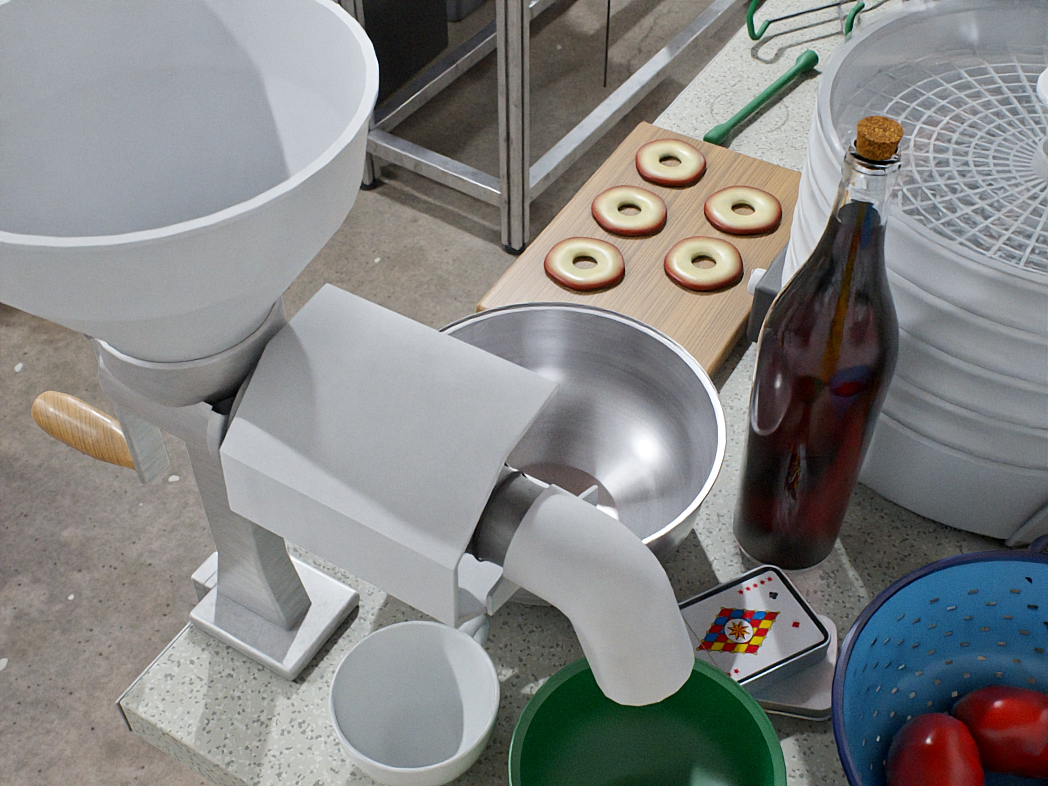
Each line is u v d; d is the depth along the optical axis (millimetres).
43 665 1820
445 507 565
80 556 1953
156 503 2024
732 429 920
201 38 624
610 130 2724
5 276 491
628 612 560
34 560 1948
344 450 586
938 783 653
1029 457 771
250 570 759
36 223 602
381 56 2717
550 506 569
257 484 607
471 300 2352
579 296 993
